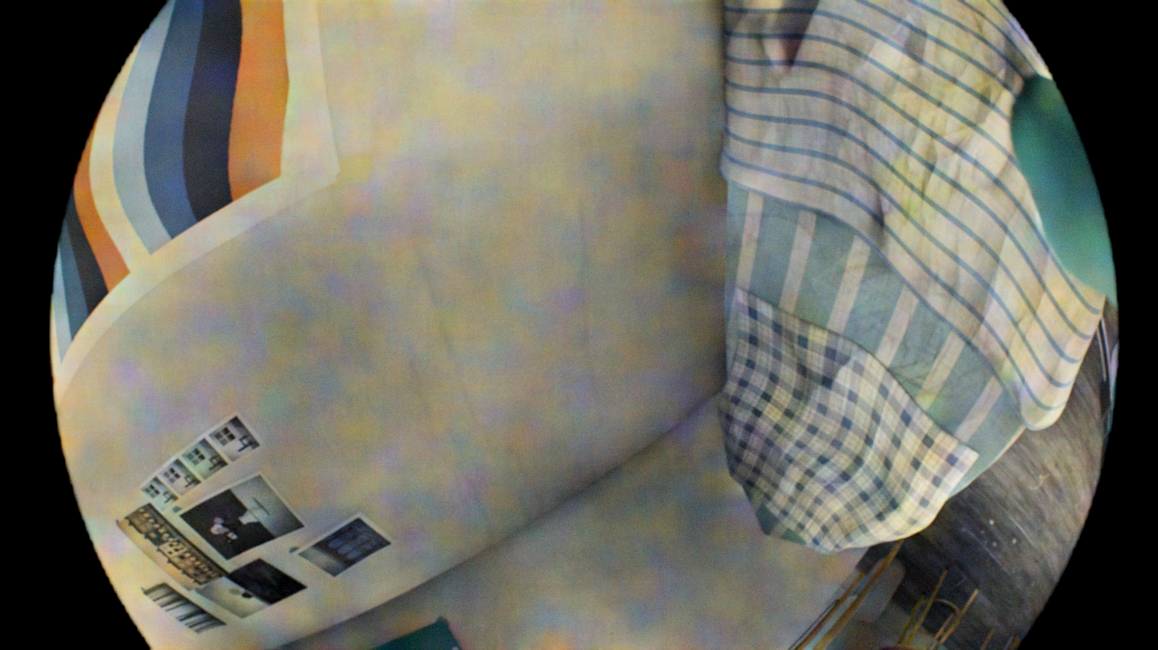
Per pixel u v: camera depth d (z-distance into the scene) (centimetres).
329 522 38.6
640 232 44.2
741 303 42.0
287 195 22.1
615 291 46.7
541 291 40.6
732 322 44.5
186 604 27.2
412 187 28.2
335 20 18.1
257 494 30.8
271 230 23.1
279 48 16.3
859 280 29.8
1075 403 50.3
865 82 21.4
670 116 38.1
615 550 58.7
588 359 50.1
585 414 55.6
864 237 27.7
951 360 24.6
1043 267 14.7
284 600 39.4
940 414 26.7
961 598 100.0
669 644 47.7
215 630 32.5
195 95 14.0
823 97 24.9
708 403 76.3
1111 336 28.5
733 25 26.6
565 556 58.3
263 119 18.3
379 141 24.9
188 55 11.8
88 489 13.4
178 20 8.8
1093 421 39.7
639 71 33.4
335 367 31.4
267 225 22.7
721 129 43.0
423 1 20.7
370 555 44.7
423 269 32.2
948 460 26.7
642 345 55.0
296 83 18.5
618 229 42.2
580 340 47.5
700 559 56.5
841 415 36.5
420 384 37.7
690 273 53.2
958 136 17.4
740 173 34.3
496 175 31.7
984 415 22.6
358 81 21.6
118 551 17.2
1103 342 26.3
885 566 122.9
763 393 44.8
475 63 25.6
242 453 28.2
